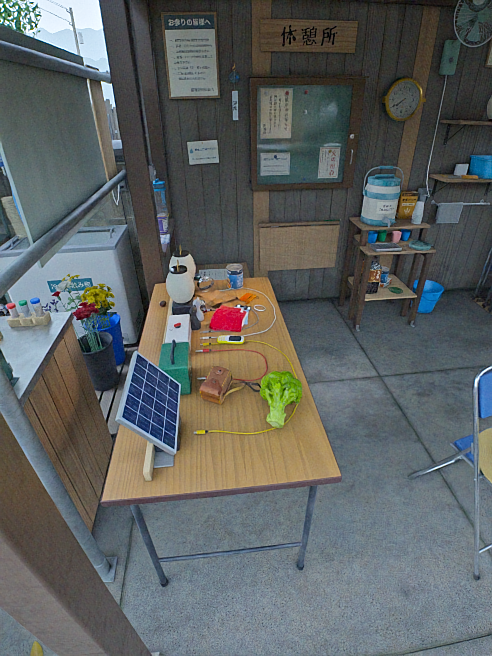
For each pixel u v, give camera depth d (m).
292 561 1.401
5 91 1.028
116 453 1.013
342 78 2.184
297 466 0.971
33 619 0.558
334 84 2.198
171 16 1.967
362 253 2.644
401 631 1.185
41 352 1.219
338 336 2.764
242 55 2.123
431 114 2.418
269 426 1.094
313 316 3.025
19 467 0.461
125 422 0.829
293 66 2.183
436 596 1.272
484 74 2.304
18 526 0.444
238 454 1.008
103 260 2.275
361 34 2.121
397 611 1.238
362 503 1.605
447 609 1.234
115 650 0.733
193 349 1.441
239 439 1.053
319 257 2.860
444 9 2.081
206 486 0.923
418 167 2.614
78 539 1.187
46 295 2.360
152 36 2.019
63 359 1.356
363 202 2.589
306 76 2.142
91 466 1.547
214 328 1.551
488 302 3.185
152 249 1.872
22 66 1.133
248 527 1.523
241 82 2.202
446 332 2.788
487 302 3.185
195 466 0.975
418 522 1.520
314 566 1.382
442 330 2.813
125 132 1.561
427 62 2.238
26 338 1.295
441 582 1.312
